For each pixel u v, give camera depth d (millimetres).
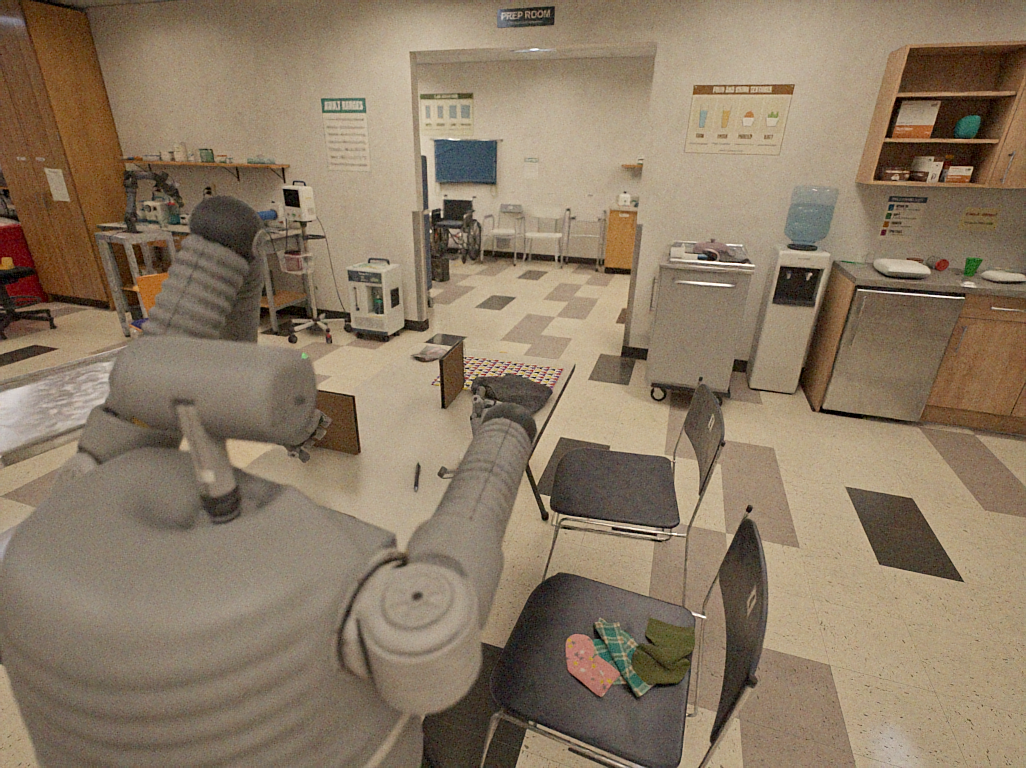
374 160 4488
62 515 586
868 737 1578
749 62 3427
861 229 3581
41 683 491
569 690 1222
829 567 2225
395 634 524
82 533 558
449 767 1482
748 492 2707
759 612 1015
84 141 4953
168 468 678
